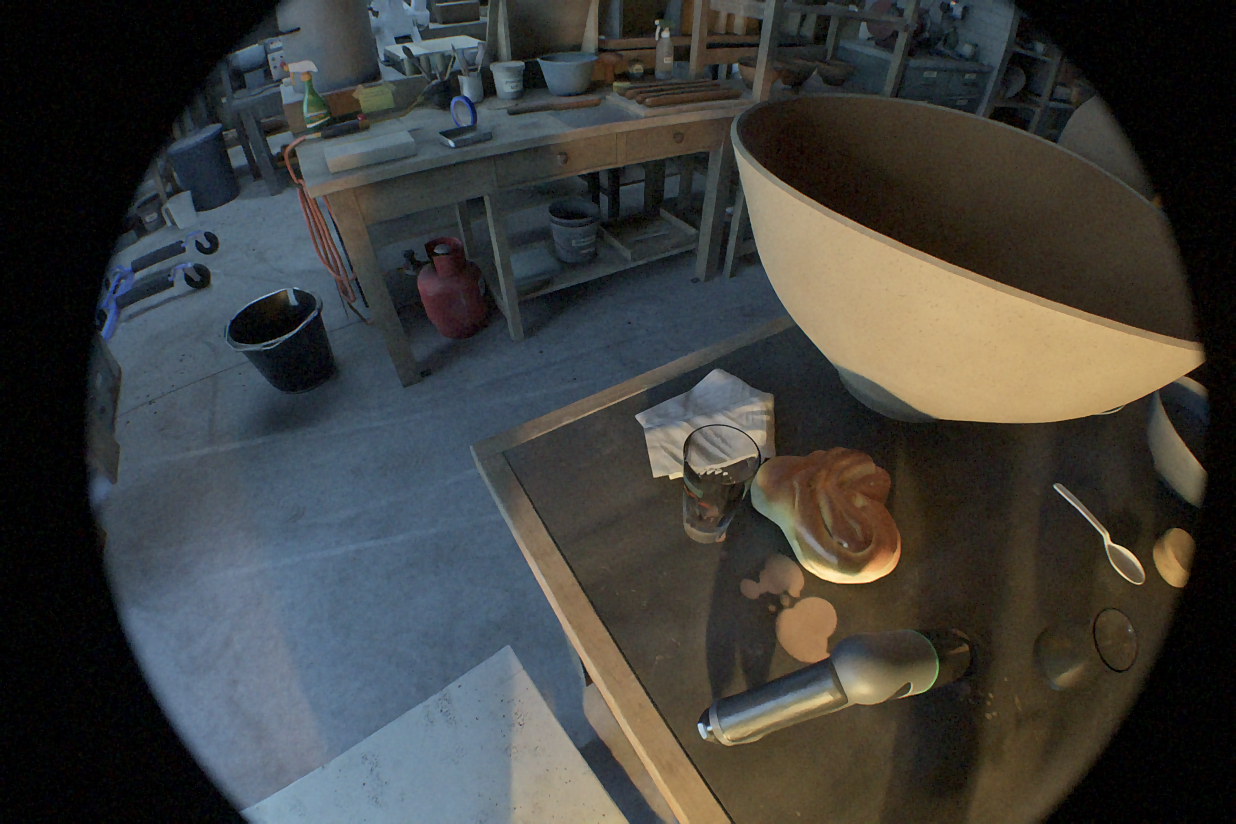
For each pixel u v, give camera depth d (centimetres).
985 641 36.1
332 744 94.1
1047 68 286.4
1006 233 61.8
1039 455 55.9
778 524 47.1
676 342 190.5
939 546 47.2
